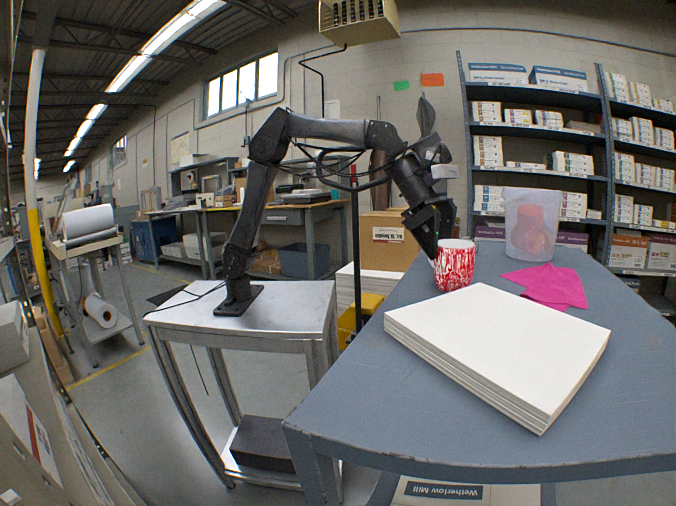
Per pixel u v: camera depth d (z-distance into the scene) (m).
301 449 0.239
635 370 0.200
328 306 0.664
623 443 0.121
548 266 0.580
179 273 3.536
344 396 0.280
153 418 1.028
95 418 0.867
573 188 1.963
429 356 0.328
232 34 2.890
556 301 0.436
